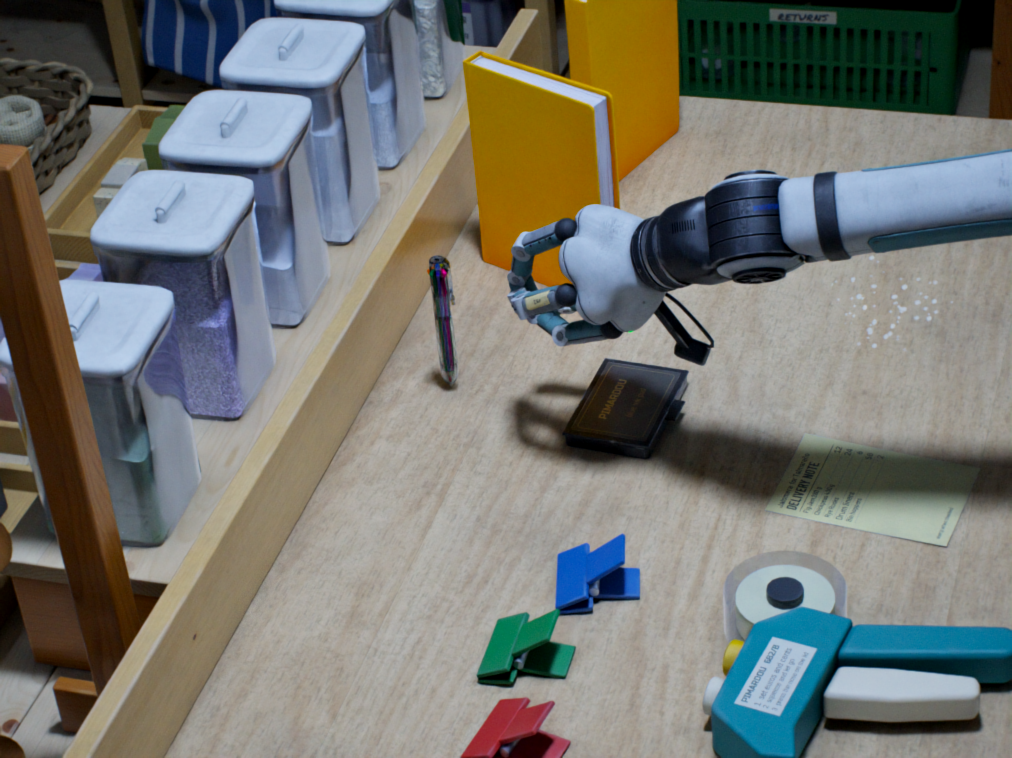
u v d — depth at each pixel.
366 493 1.918
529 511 1.881
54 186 2.568
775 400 1.973
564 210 2.069
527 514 1.878
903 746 1.634
